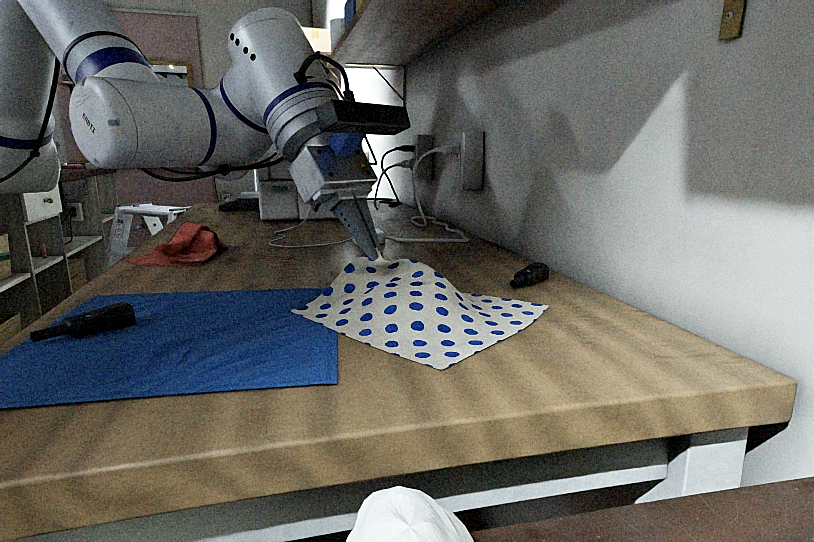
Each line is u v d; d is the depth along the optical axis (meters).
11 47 1.002
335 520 0.424
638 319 0.600
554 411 0.400
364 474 0.373
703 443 0.469
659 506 0.354
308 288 0.723
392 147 1.975
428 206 1.544
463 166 1.096
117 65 0.624
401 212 1.545
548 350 0.510
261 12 0.645
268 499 0.406
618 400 0.413
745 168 0.497
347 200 0.632
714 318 0.541
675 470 0.485
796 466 0.468
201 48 4.949
